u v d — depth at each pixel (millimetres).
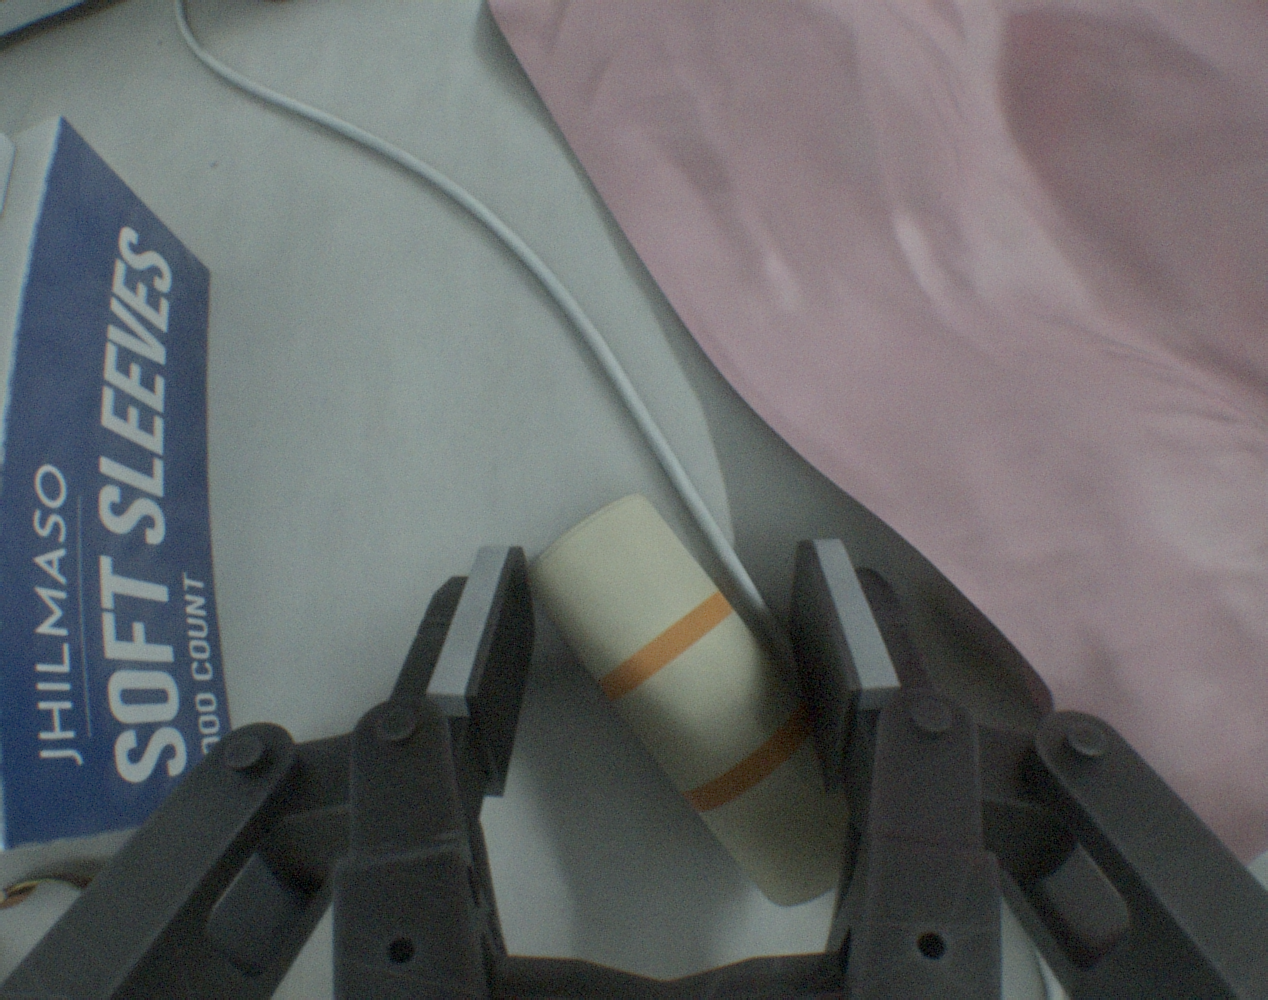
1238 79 120
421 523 131
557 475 134
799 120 141
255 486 133
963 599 127
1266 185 119
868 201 144
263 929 68
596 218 150
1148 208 137
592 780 118
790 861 92
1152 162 134
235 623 125
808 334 137
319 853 72
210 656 118
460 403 138
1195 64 126
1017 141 157
